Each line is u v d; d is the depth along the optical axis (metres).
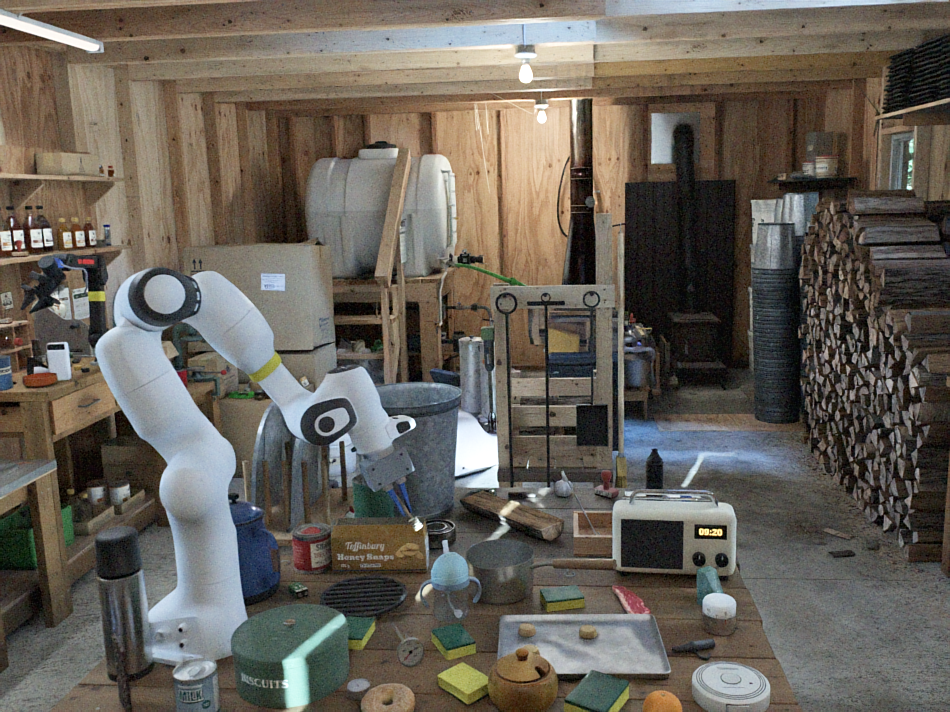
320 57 4.934
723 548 1.805
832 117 7.143
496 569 1.723
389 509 2.107
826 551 3.759
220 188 6.394
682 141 7.092
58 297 4.295
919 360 3.541
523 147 7.538
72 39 3.626
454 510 2.368
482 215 7.678
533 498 2.445
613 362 5.197
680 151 7.115
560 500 2.423
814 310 4.976
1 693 2.834
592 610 1.718
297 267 5.271
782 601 3.316
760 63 5.347
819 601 3.308
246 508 1.796
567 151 7.511
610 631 1.626
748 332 7.325
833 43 4.709
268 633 1.483
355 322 6.440
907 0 3.498
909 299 3.905
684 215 7.199
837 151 7.148
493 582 1.733
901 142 5.873
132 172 5.156
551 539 2.133
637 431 5.716
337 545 1.906
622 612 1.706
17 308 4.004
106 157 4.972
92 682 1.508
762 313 5.701
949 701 2.648
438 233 6.715
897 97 4.825
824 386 4.880
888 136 5.907
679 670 1.495
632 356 6.139
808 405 5.189
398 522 1.944
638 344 5.233
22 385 3.313
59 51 4.427
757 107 7.303
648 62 5.405
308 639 1.460
